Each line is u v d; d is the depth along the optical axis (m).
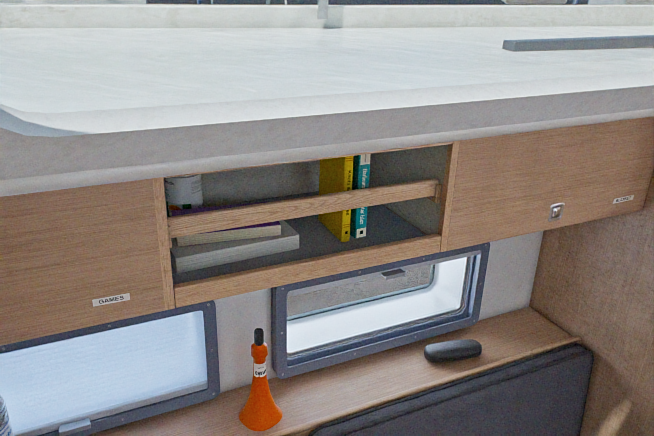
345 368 1.477
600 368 1.573
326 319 1.601
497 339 1.614
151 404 1.302
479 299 1.620
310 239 1.142
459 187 1.100
